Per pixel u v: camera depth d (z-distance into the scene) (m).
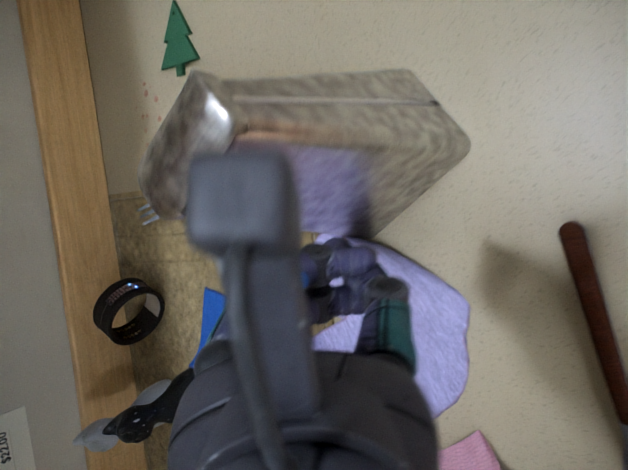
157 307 0.549
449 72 0.330
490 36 0.311
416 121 0.293
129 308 0.593
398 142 0.270
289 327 0.072
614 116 0.276
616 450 0.294
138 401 0.519
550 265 0.305
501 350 0.329
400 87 0.313
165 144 0.207
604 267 0.287
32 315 0.529
